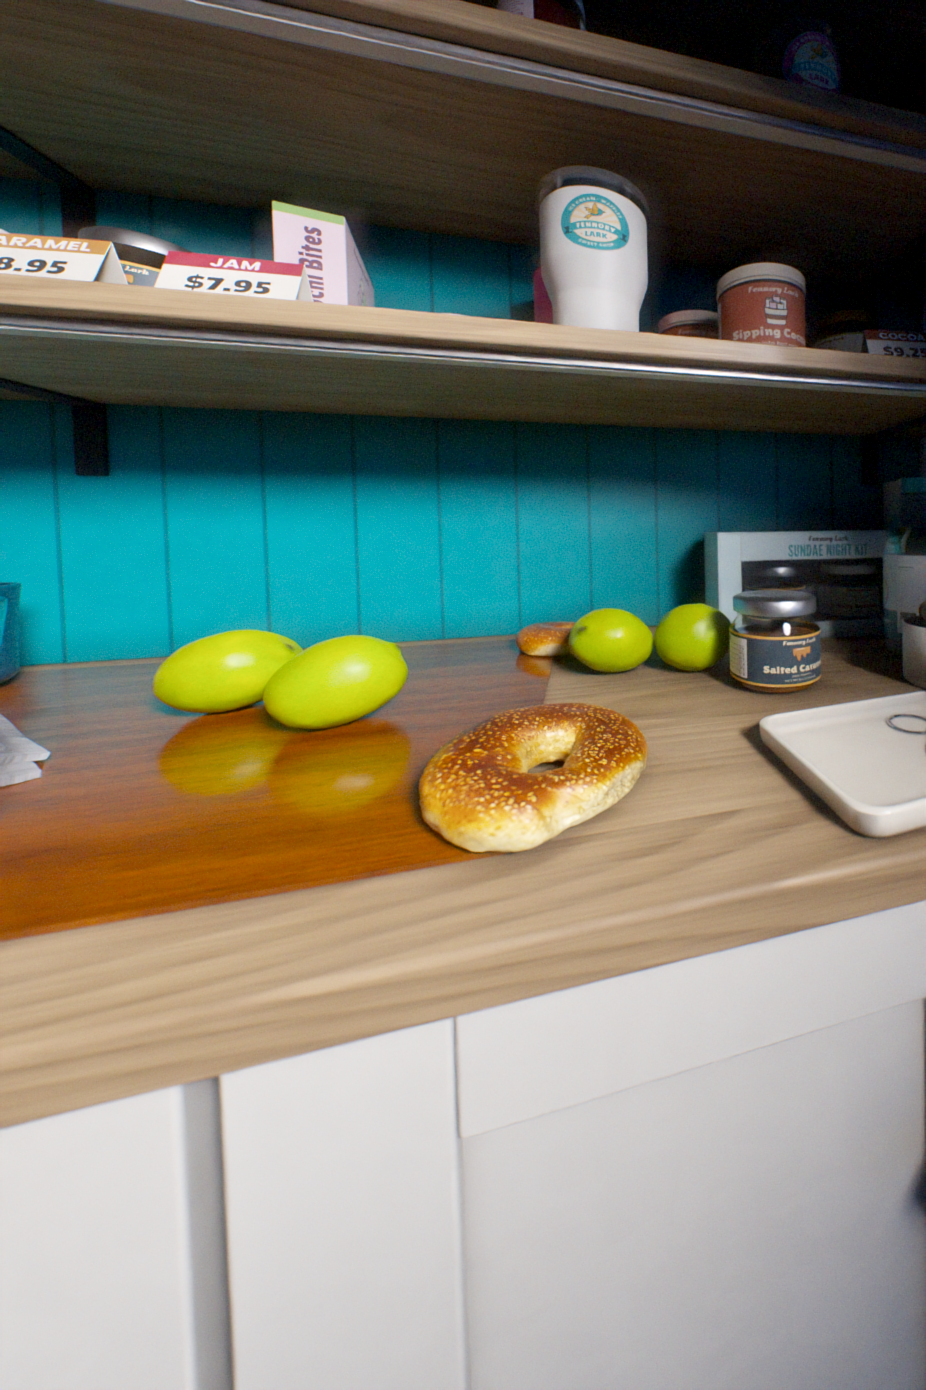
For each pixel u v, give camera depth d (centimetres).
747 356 35.2
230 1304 13.0
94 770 23.7
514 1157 15.4
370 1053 13.6
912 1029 19.2
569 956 14.2
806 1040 18.0
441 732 27.7
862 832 18.2
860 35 49.6
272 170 41.8
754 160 41.3
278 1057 12.4
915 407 49.0
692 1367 17.1
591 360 33.6
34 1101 11.2
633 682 37.0
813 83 38.2
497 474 53.1
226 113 36.0
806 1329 18.2
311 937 14.1
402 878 16.5
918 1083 19.3
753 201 46.5
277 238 33.9
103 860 17.2
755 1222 17.6
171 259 28.5
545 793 18.5
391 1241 13.9
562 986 14.2
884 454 65.6
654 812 20.1
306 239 34.7
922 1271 19.6
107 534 44.6
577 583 55.6
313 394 41.9
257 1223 13.0
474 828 17.0
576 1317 16.0
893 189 45.0
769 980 16.8
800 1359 18.2
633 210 37.1
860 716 28.9
